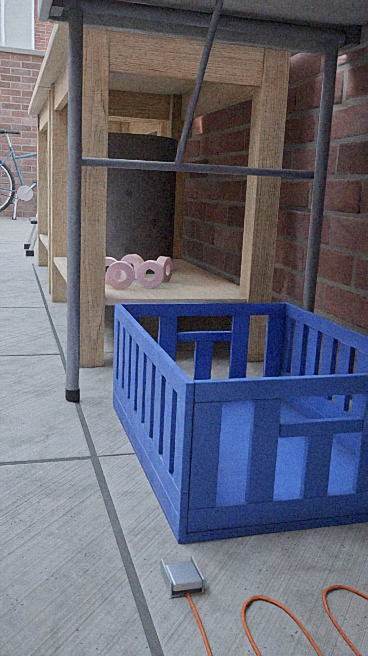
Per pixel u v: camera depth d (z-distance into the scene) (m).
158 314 1.154
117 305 1.115
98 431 1.058
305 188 1.460
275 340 1.232
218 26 1.120
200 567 0.689
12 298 2.225
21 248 3.906
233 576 0.675
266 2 1.056
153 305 1.147
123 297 1.426
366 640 0.588
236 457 0.958
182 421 0.703
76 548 0.716
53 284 2.166
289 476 0.902
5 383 1.287
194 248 2.335
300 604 0.635
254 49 1.371
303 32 1.160
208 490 0.725
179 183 2.209
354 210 1.256
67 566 0.682
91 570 0.677
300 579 0.676
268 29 1.142
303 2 1.047
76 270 1.143
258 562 0.703
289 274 1.552
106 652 0.559
